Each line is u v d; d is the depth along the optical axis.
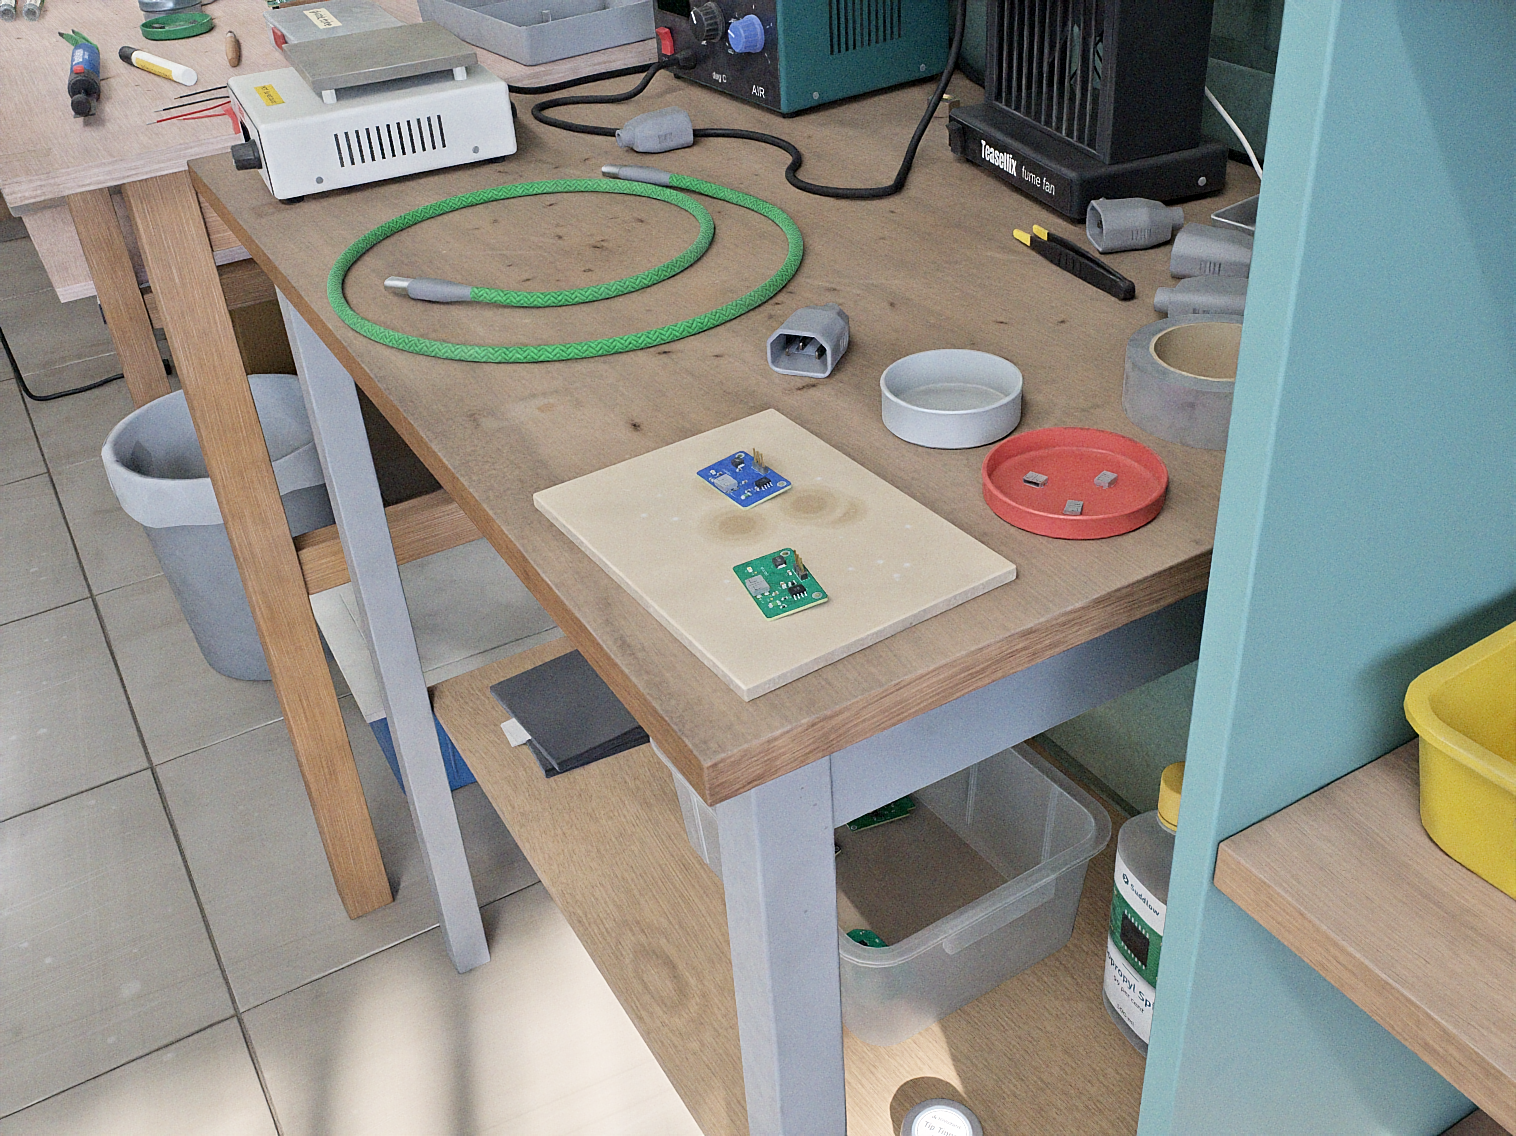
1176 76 0.738
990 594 0.489
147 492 1.559
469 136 0.890
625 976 0.938
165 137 1.007
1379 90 0.327
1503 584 0.461
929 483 0.553
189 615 1.702
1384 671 0.448
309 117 0.847
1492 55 0.342
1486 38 0.338
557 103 1.008
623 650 0.476
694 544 0.516
